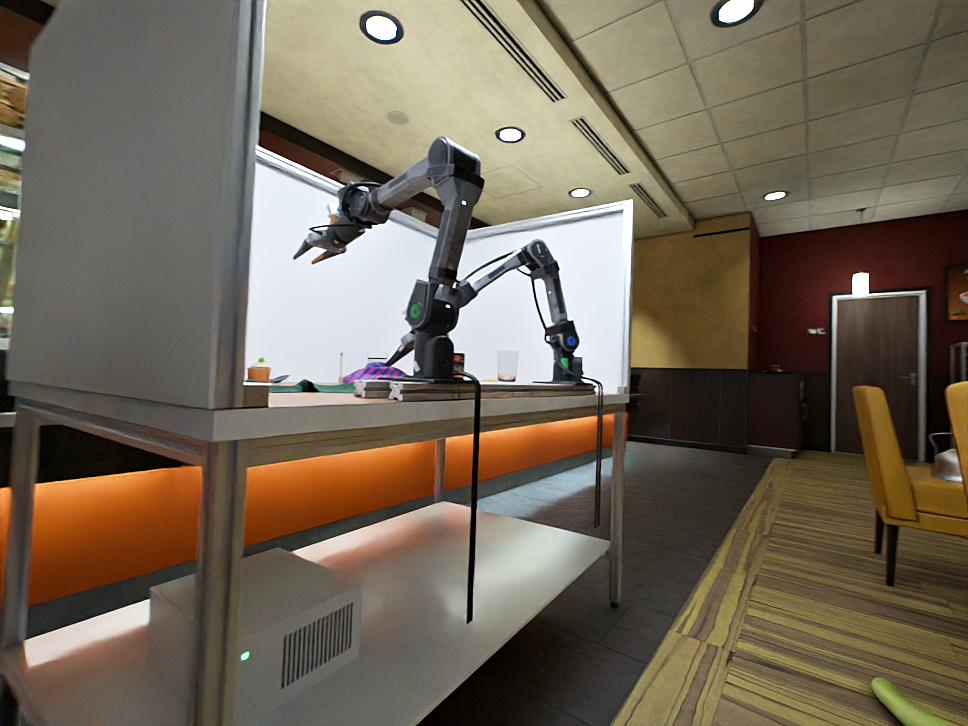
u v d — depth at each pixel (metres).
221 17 0.480
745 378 5.509
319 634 0.867
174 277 0.515
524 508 2.857
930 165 4.285
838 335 6.018
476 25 2.616
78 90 0.767
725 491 3.518
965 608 1.740
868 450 2.055
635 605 1.668
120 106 0.645
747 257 5.564
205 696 0.464
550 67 2.945
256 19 0.490
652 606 1.666
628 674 1.274
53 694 0.811
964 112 3.460
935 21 2.629
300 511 1.959
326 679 0.877
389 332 1.903
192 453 0.506
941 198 5.000
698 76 3.167
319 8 2.535
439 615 1.125
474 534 0.759
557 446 3.905
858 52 2.886
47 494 1.313
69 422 0.757
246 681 0.750
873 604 1.745
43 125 0.891
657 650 1.393
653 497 3.251
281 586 0.927
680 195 5.178
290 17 2.608
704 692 1.210
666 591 1.790
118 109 0.649
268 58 2.959
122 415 0.599
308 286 1.577
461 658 0.957
